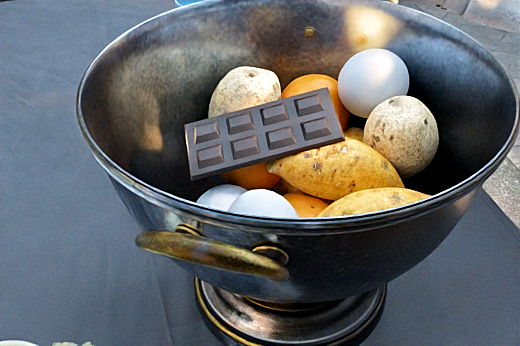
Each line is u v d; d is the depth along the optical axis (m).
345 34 0.650
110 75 0.556
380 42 0.637
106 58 0.550
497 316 0.629
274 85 0.610
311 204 0.545
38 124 0.901
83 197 0.777
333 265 0.422
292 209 0.497
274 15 0.651
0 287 0.666
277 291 0.452
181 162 0.635
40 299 0.653
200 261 0.355
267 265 0.358
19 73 1.013
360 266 0.430
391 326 0.621
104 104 0.543
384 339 0.609
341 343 0.583
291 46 0.666
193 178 0.540
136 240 0.381
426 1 0.791
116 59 0.564
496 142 0.493
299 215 0.534
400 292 0.654
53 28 1.137
